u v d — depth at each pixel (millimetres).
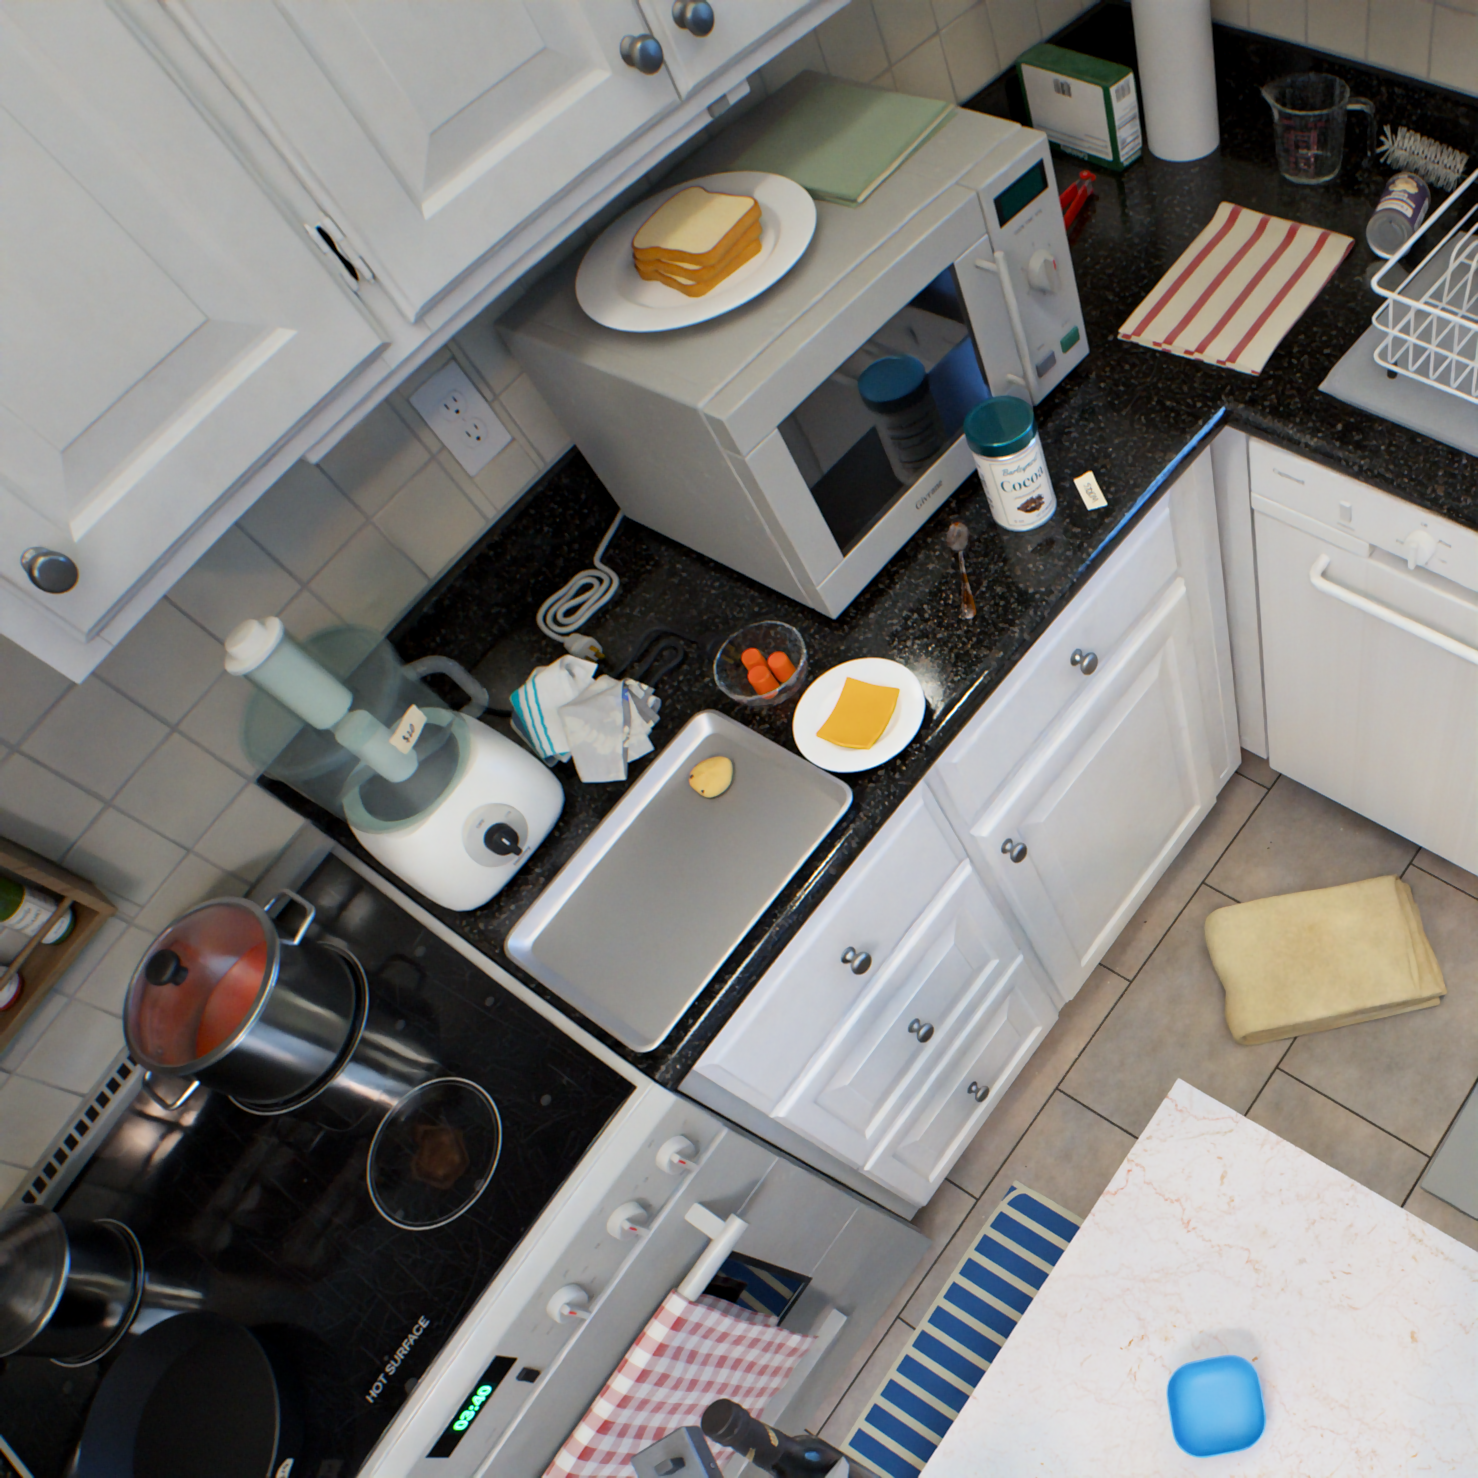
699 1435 680
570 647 1212
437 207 723
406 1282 1010
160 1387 978
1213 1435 1138
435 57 662
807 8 878
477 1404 1027
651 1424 1222
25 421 580
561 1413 1158
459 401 1071
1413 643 1545
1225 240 1414
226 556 948
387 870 1158
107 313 587
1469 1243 1911
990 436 1148
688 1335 1201
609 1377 1209
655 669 1226
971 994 1596
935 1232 1946
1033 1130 1997
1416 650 1555
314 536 1014
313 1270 1016
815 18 900
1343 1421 1144
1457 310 1329
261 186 624
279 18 579
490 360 1076
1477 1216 1915
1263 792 2196
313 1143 1058
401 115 668
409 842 1033
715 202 979
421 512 1102
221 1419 967
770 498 1044
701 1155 1177
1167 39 1322
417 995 1105
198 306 628
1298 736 1933
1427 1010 2044
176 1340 976
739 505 1087
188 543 713
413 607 1151
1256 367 1332
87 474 625
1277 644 1729
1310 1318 1178
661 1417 1233
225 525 730
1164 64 1355
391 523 1079
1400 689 1655
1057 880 1653
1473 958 2073
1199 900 2127
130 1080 1075
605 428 1093
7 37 501
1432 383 1283
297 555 1009
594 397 1042
